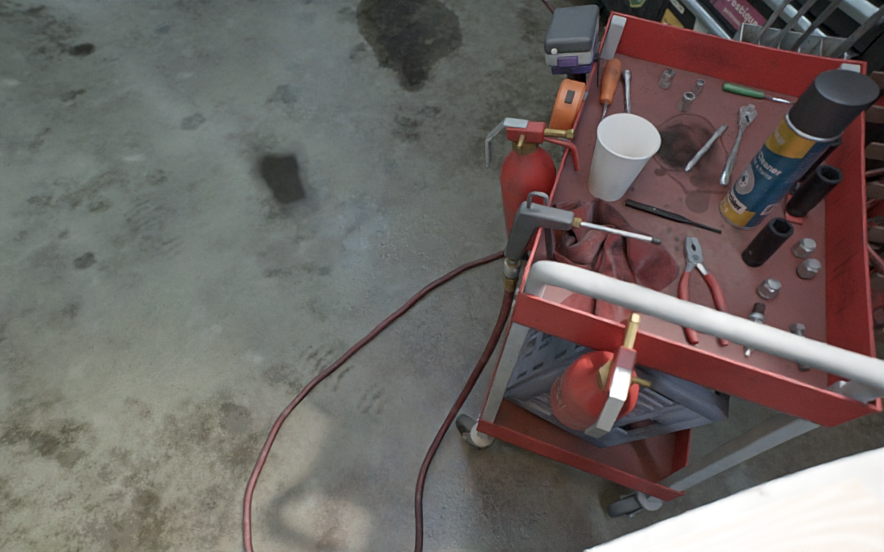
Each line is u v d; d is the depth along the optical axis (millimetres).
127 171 1751
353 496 1272
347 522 1243
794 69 967
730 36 1514
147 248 1604
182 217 1665
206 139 1833
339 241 1640
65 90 1928
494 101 1976
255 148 1820
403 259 1614
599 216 794
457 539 1233
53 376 1397
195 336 1466
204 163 1779
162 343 1452
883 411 1424
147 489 1265
